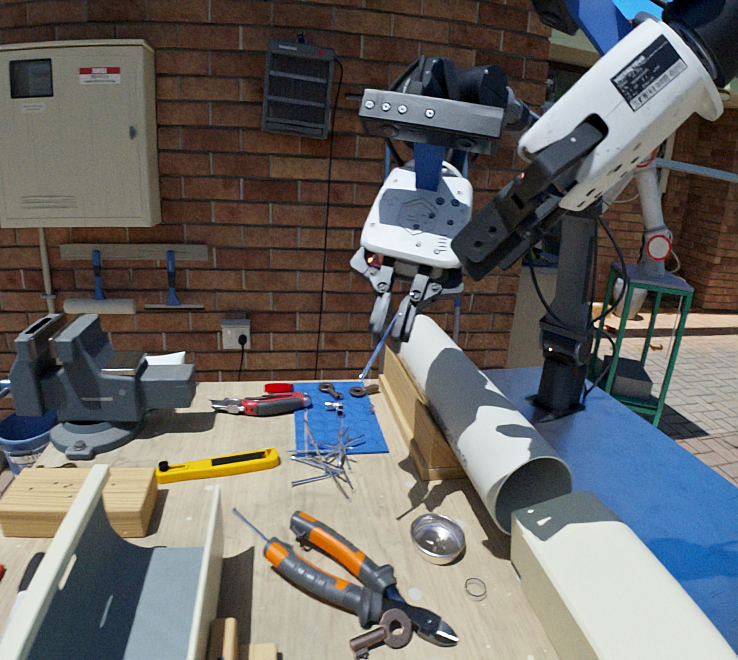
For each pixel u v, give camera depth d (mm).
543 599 363
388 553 450
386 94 371
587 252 710
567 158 221
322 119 1609
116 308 1744
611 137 222
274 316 1948
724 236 4639
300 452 589
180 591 372
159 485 522
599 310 4364
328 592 380
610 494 603
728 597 426
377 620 370
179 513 483
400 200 431
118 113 1486
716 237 4670
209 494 515
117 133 1506
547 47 1755
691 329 4253
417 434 599
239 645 349
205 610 302
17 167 1482
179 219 1767
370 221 428
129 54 1432
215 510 371
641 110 213
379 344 400
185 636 334
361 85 1716
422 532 476
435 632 364
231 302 1902
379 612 369
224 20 1568
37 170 1498
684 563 481
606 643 284
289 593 400
